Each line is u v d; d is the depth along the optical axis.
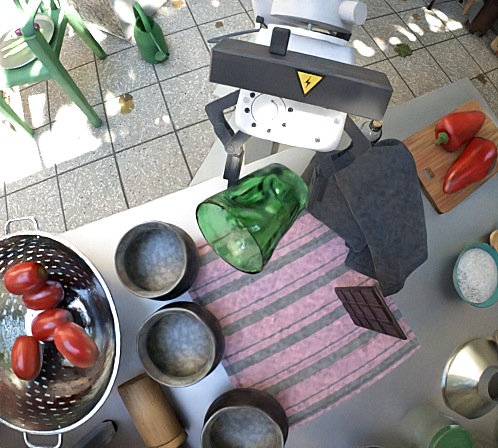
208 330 0.374
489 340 0.417
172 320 0.440
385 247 0.464
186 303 0.421
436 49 1.701
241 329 0.449
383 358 0.423
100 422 0.377
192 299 0.468
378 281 0.471
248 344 0.439
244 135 0.304
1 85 1.076
